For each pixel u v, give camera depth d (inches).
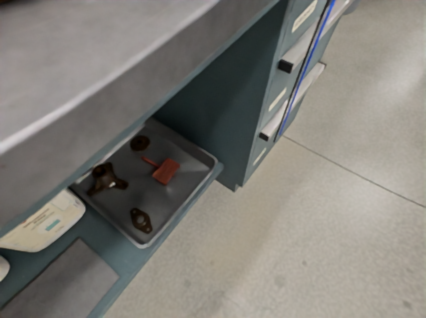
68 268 29.30
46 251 30.58
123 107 6.52
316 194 41.81
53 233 30.02
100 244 30.75
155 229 31.41
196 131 34.62
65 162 5.94
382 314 33.69
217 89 25.23
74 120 5.53
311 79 32.18
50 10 7.02
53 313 27.32
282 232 38.60
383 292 34.77
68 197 29.08
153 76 6.84
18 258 30.40
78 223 32.19
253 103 23.33
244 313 33.27
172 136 37.05
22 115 5.12
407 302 34.49
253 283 35.03
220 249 37.43
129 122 7.01
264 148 35.94
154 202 33.31
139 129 39.85
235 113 26.12
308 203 41.00
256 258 36.70
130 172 35.81
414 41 61.01
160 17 6.94
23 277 29.37
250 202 41.23
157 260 36.81
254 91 22.17
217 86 24.91
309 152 46.20
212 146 34.75
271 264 36.26
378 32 63.81
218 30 8.26
